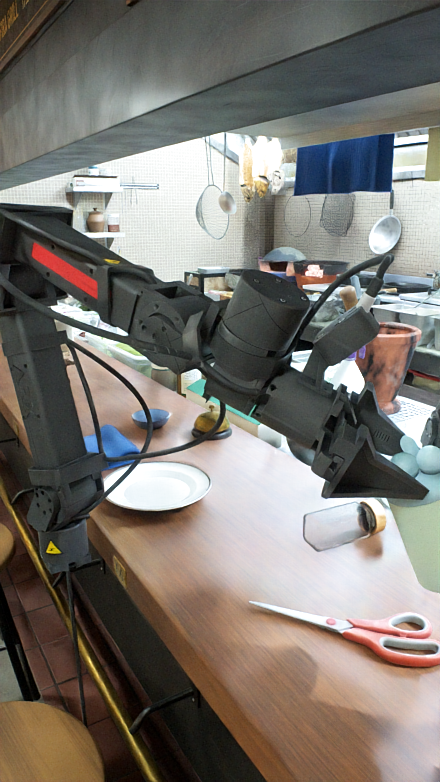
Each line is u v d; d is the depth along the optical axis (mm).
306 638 591
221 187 4682
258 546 763
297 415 468
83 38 1332
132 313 525
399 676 537
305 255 4650
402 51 639
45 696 1672
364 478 454
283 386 470
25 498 2908
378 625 593
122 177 4230
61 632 1947
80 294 559
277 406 470
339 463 424
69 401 675
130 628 1717
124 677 1752
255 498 896
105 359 1794
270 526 813
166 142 1421
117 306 533
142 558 735
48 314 447
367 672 543
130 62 1062
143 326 507
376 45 620
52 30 1522
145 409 685
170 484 932
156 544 767
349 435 426
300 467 1008
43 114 1599
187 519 832
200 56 851
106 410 1312
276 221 4909
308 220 4551
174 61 920
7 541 1309
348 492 446
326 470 414
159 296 501
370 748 460
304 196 4546
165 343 493
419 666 546
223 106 972
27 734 804
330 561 727
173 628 620
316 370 478
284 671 546
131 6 1089
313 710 500
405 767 442
